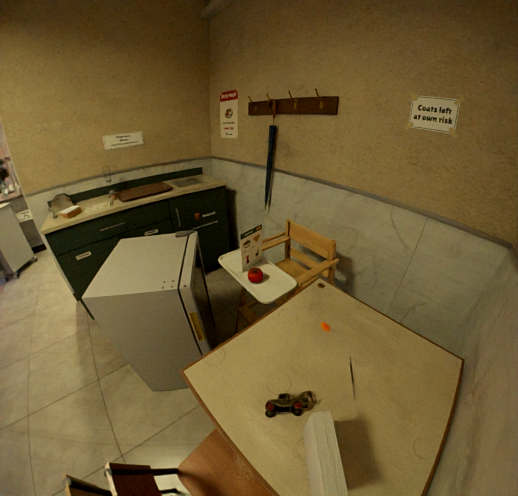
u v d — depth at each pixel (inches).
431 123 29.11
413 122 31.14
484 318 25.03
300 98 44.47
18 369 35.12
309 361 24.57
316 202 53.65
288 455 15.31
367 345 26.64
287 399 19.09
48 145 40.76
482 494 6.78
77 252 44.30
